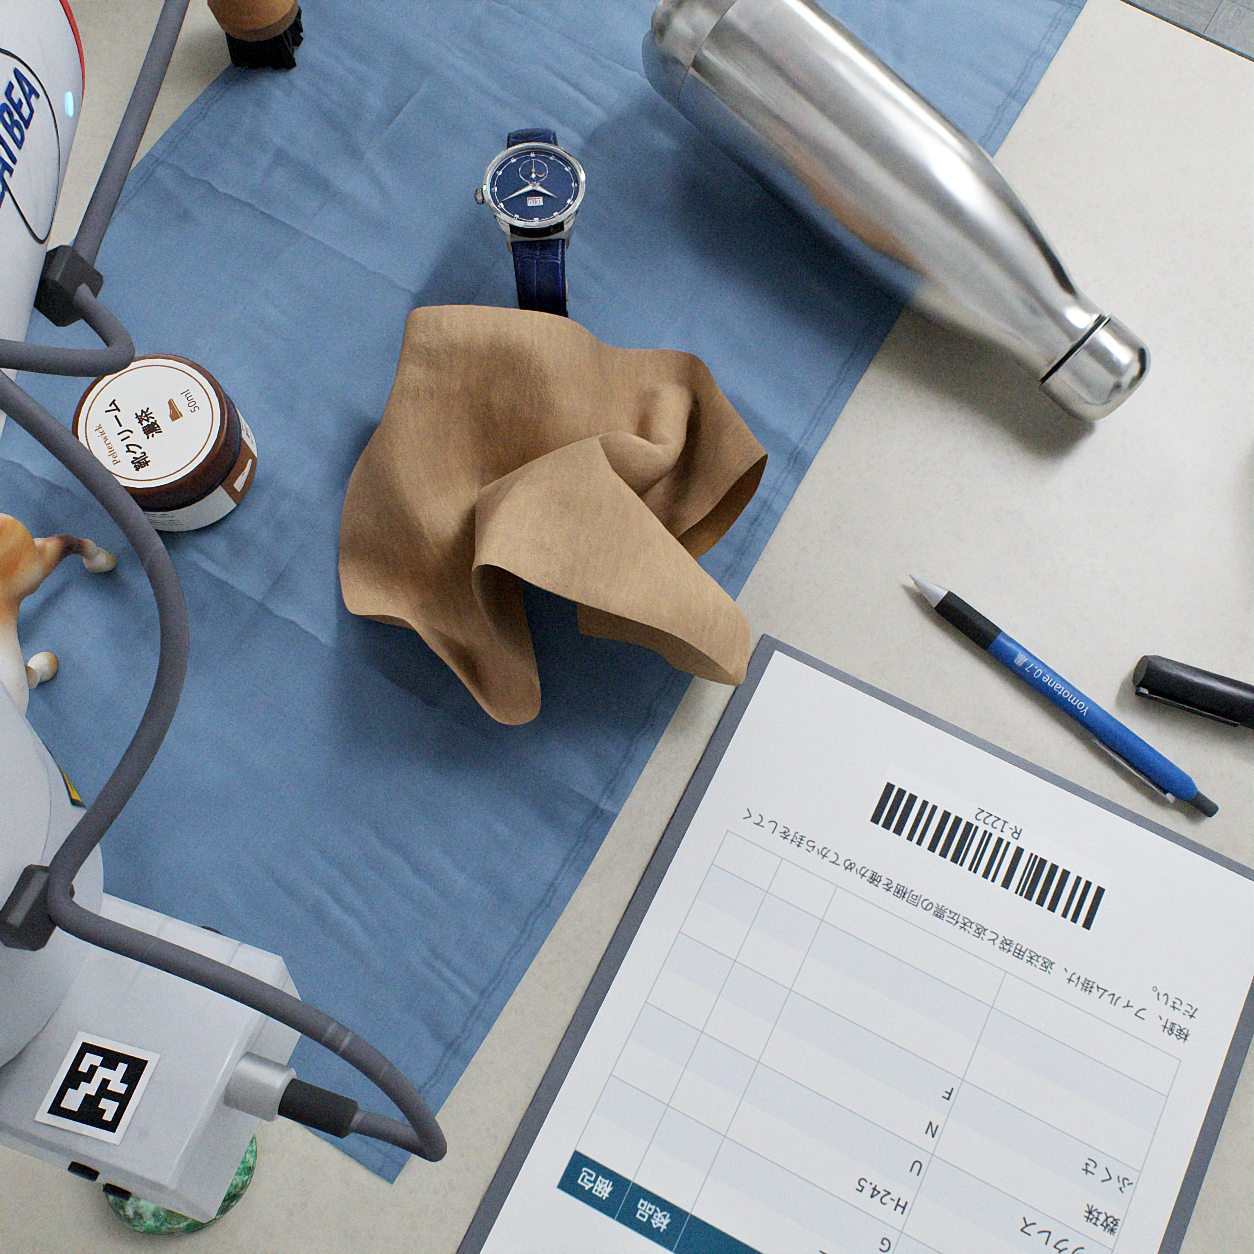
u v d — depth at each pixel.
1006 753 0.480
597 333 0.533
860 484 0.515
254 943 0.460
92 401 0.474
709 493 0.475
